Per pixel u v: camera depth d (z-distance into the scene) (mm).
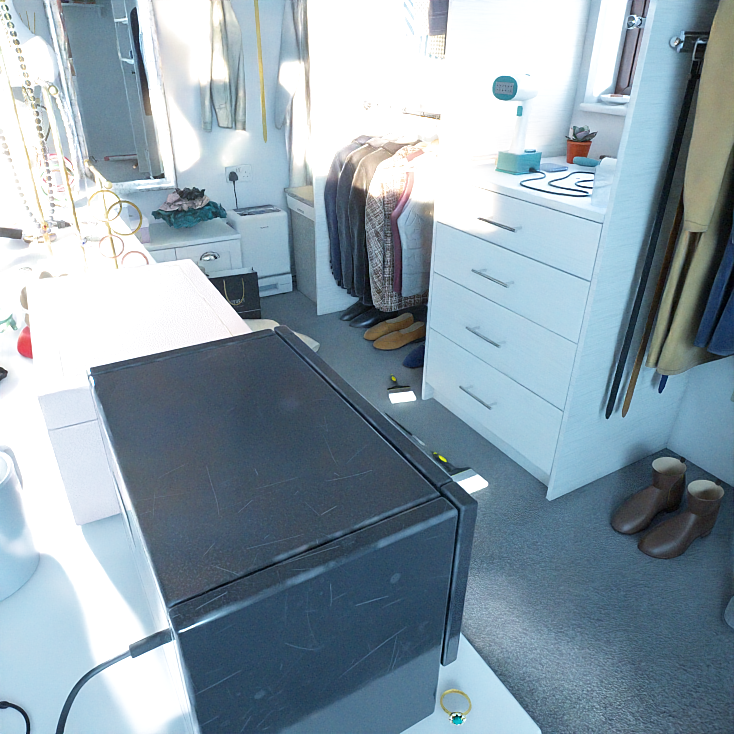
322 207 2911
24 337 763
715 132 1237
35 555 461
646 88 1332
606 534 1775
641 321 1725
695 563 1679
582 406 1760
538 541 1747
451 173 1938
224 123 3008
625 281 1602
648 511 1783
